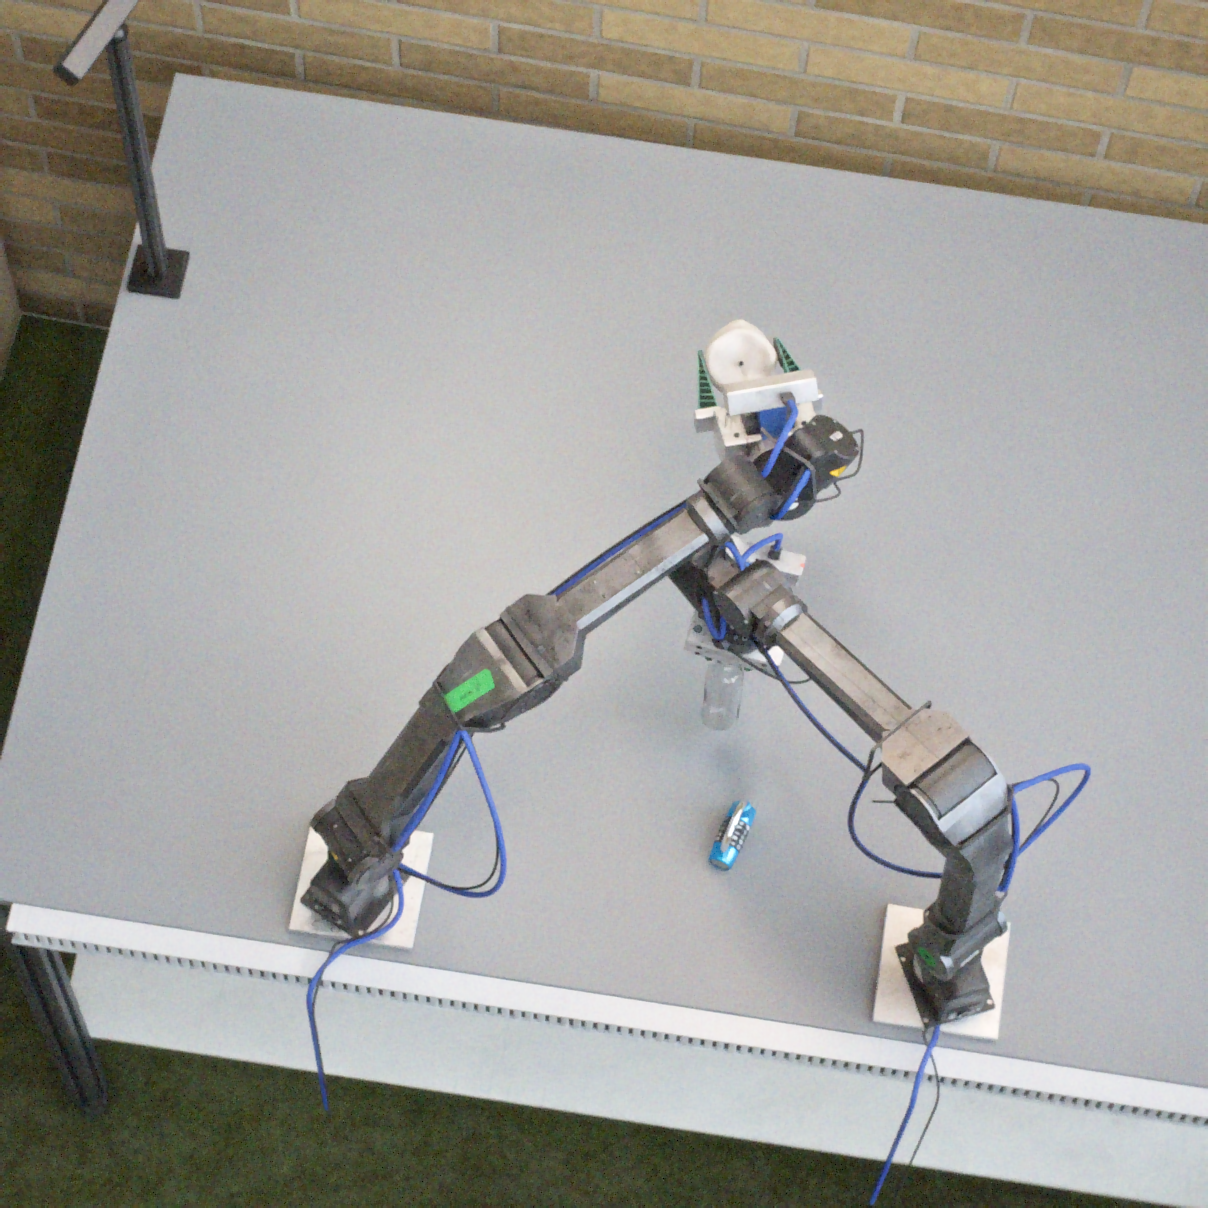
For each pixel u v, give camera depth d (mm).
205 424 3656
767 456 3217
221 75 4029
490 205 3789
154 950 3397
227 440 3648
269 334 3707
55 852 3436
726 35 3753
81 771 3475
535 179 3806
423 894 3430
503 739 3507
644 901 3435
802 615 3129
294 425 3659
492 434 3663
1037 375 3718
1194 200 3880
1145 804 3500
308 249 3756
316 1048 3524
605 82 3886
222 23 3925
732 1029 3382
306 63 3969
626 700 3531
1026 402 3703
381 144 3820
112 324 3706
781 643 3120
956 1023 3376
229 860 3439
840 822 3480
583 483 3641
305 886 3415
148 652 3536
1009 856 3189
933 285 3764
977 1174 3975
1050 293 3765
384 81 3973
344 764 3489
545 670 3124
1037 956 3424
